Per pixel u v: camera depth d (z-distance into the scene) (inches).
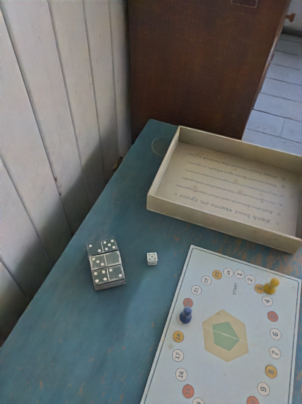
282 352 18.17
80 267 21.24
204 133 26.72
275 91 64.21
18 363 17.78
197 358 17.92
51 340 18.52
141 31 26.76
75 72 22.73
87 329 18.91
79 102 24.57
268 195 24.91
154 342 18.53
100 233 22.80
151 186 23.15
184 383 17.18
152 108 32.26
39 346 18.32
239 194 24.93
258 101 62.18
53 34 19.19
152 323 19.17
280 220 23.54
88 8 21.69
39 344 18.38
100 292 20.25
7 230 21.34
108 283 19.81
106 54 26.07
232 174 26.15
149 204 23.48
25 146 20.24
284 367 17.71
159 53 27.58
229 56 25.42
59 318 19.26
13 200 20.87
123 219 23.54
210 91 28.33
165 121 32.84
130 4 25.47
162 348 18.20
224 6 22.94
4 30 15.76
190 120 31.51
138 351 18.24
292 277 20.86
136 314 19.47
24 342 18.43
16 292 25.06
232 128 30.27
